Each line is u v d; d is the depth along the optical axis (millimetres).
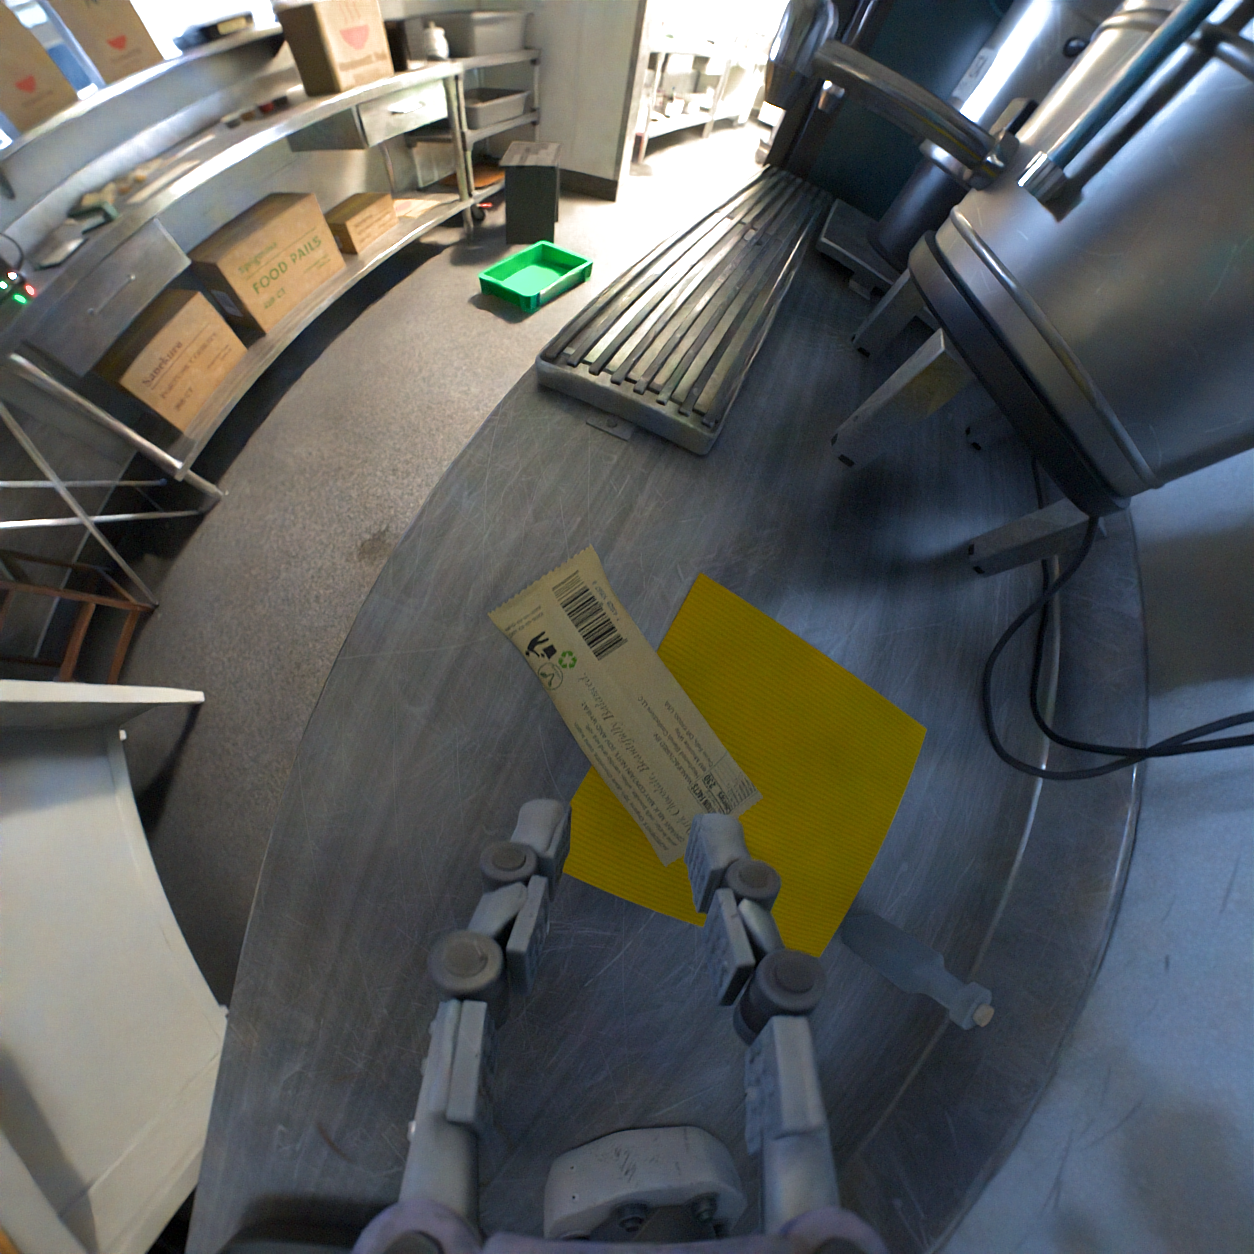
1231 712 96
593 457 216
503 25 548
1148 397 69
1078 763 202
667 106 1616
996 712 238
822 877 190
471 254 1337
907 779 210
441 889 161
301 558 994
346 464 1070
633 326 211
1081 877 153
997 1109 94
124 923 389
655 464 221
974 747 228
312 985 130
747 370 223
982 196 87
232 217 610
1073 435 110
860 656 221
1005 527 224
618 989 163
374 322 1188
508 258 1230
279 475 1021
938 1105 127
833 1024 172
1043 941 153
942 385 152
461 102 745
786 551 225
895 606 233
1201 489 138
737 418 239
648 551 210
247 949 125
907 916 195
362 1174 90
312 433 1066
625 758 170
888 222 279
